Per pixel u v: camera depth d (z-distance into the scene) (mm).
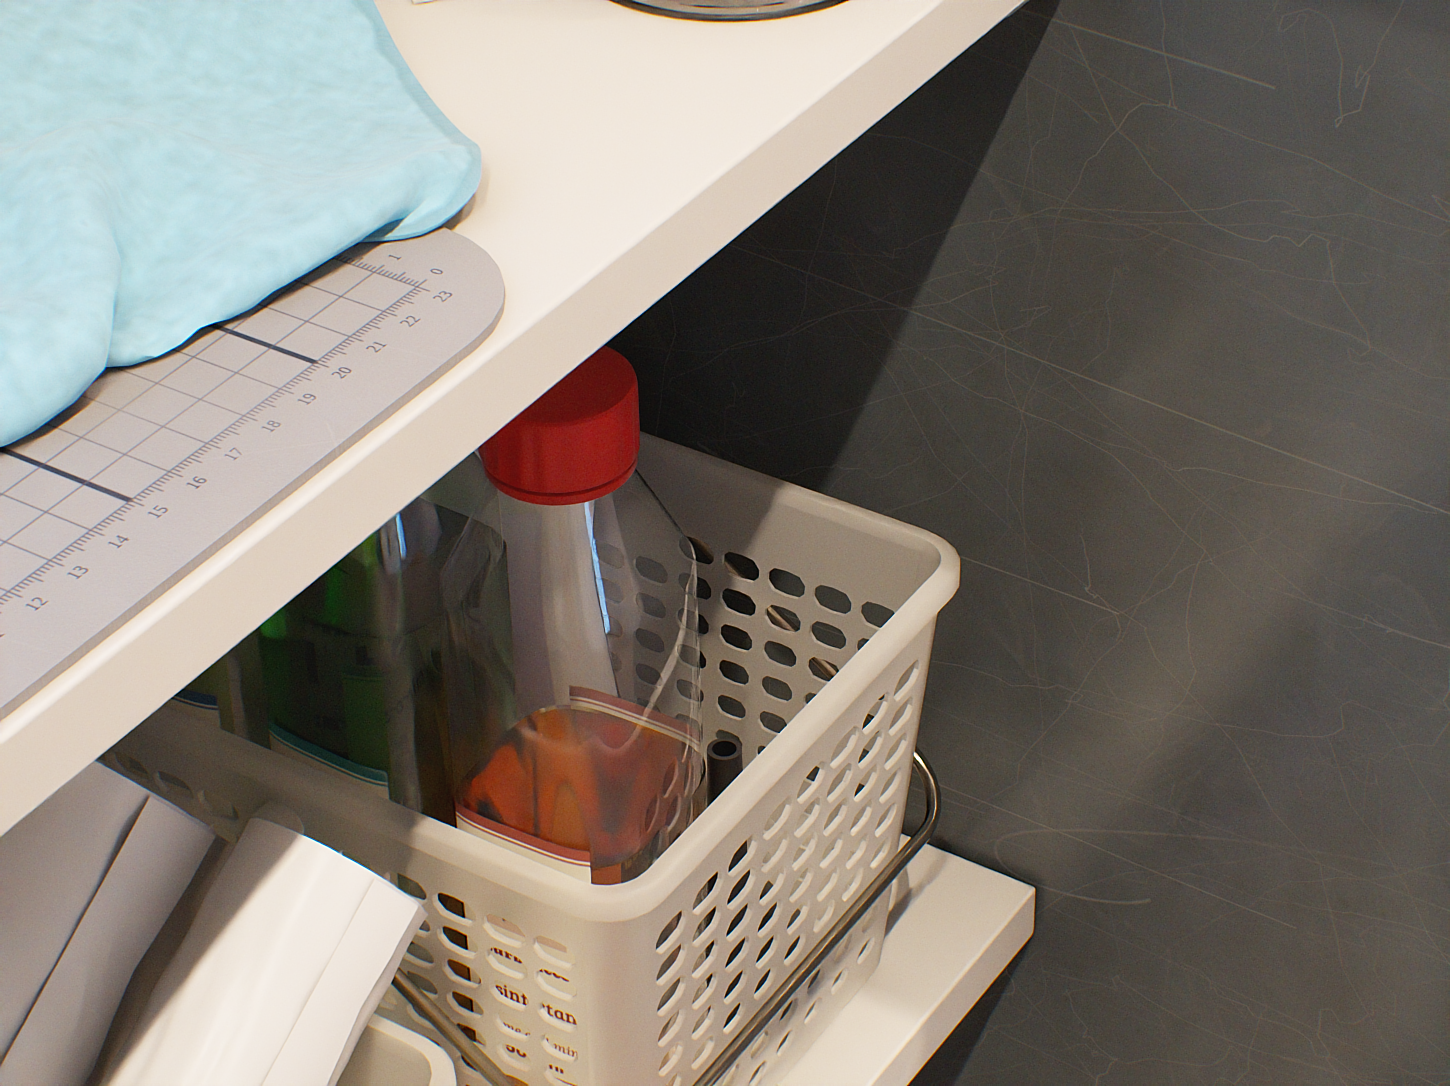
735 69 690
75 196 606
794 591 932
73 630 536
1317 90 753
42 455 577
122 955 684
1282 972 902
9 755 521
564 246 634
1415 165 748
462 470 829
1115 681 881
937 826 948
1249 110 765
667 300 901
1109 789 903
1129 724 886
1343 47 743
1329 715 846
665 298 901
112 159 626
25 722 523
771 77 687
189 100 679
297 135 669
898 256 847
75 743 535
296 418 584
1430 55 732
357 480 581
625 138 668
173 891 689
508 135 670
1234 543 834
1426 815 845
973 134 814
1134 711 883
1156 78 775
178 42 688
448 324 608
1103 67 782
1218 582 843
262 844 681
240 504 564
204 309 604
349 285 620
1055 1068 974
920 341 858
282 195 628
